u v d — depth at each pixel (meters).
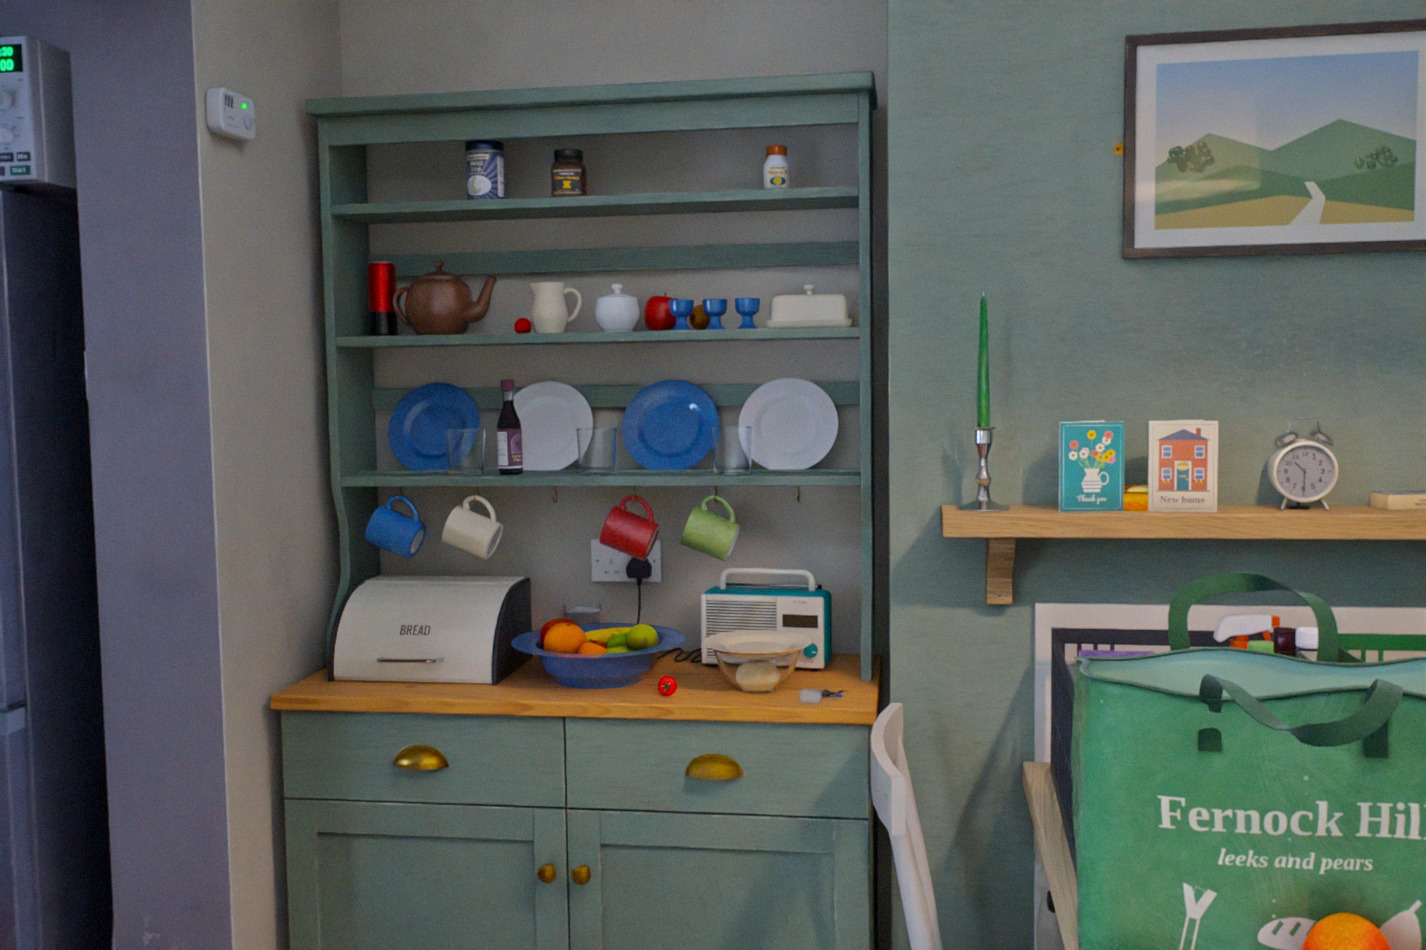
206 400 2.308
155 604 2.353
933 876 2.417
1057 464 2.327
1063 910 1.708
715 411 2.706
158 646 2.358
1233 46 2.224
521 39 2.770
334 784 2.472
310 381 2.683
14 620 2.365
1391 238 2.209
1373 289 2.225
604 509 2.820
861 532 2.739
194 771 2.366
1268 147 2.227
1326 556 2.269
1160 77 2.245
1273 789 1.451
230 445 2.370
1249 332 2.261
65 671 2.505
